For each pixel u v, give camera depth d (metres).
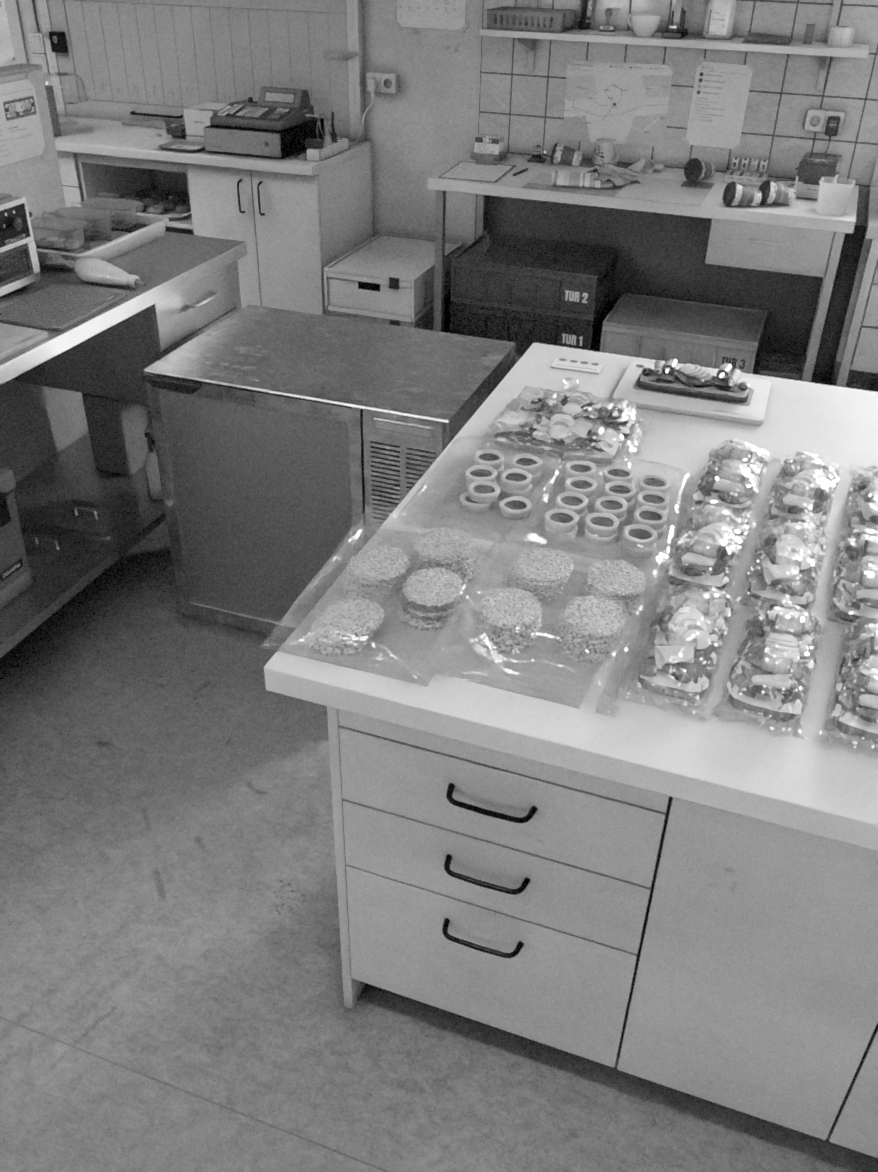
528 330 4.148
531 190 3.747
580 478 1.717
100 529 2.969
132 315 2.794
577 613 1.383
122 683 2.734
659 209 3.625
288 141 4.103
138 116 4.741
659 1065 1.689
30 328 2.394
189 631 2.935
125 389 2.938
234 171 4.168
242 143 4.099
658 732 1.238
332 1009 1.936
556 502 1.648
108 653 2.842
